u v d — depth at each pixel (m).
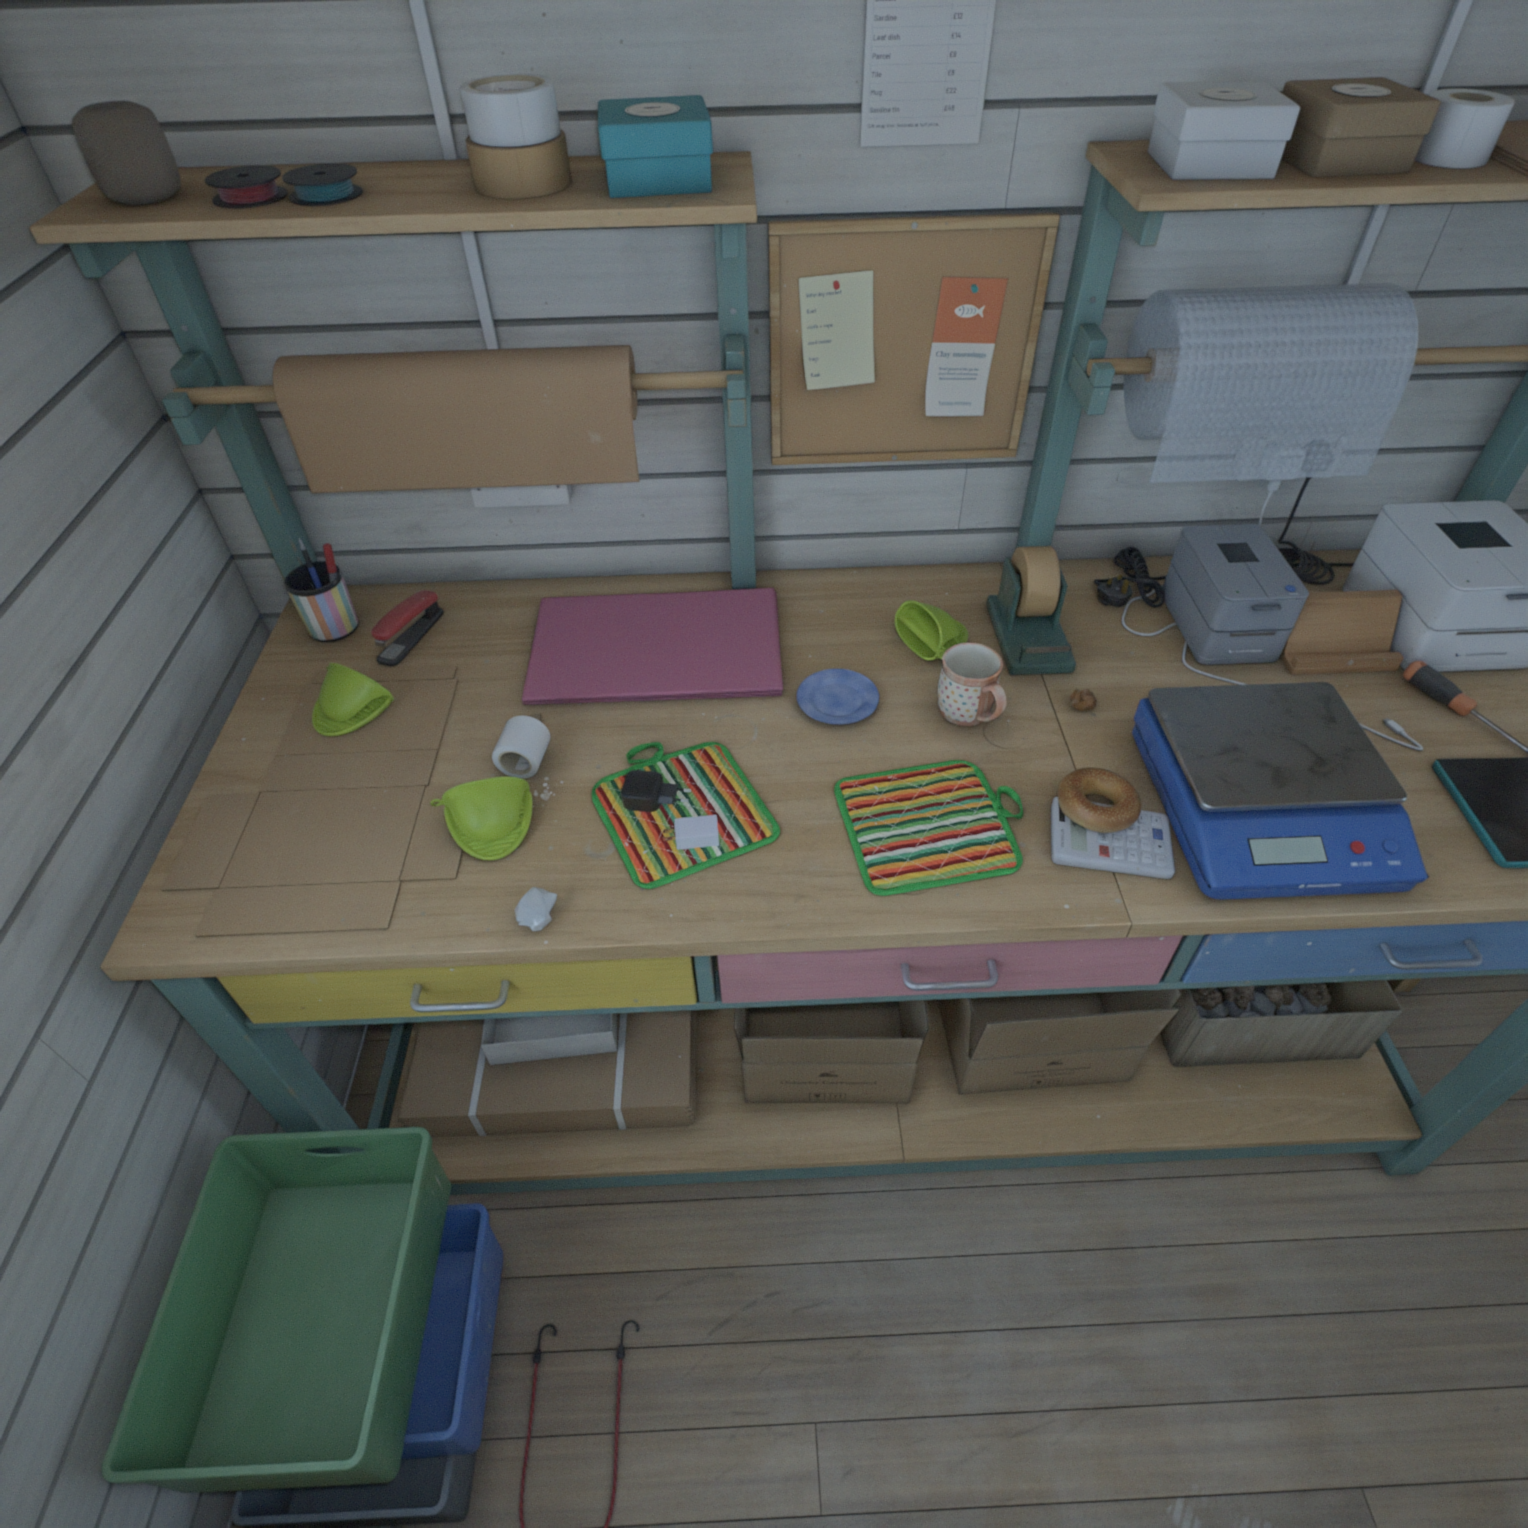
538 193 1.071
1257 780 1.171
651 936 1.128
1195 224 1.280
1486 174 1.080
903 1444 1.526
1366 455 1.535
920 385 1.411
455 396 1.227
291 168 1.168
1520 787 1.253
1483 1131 1.860
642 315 1.338
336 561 1.599
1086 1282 1.685
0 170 1.113
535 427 1.258
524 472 1.301
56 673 1.171
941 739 1.349
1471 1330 1.625
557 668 1.446
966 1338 1.628
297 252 1.261
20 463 1.126
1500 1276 1.682
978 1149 1.690
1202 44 1.139
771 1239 1.742
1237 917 1.134
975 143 1.203
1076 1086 1.768
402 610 1.481
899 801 1.263
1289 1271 1.693
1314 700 1.268
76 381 1.231
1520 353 1.279
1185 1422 1.541
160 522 1.393
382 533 1.565
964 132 1.191
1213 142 1.056
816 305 1.323
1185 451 1.517
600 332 1.350
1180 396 1.452
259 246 1.254
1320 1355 1.603
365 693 1.359
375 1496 1.486
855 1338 1.630
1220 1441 1.523
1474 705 1.350
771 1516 1.466
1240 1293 1.670
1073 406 1.390
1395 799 1.147
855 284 1.305
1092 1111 1.734
